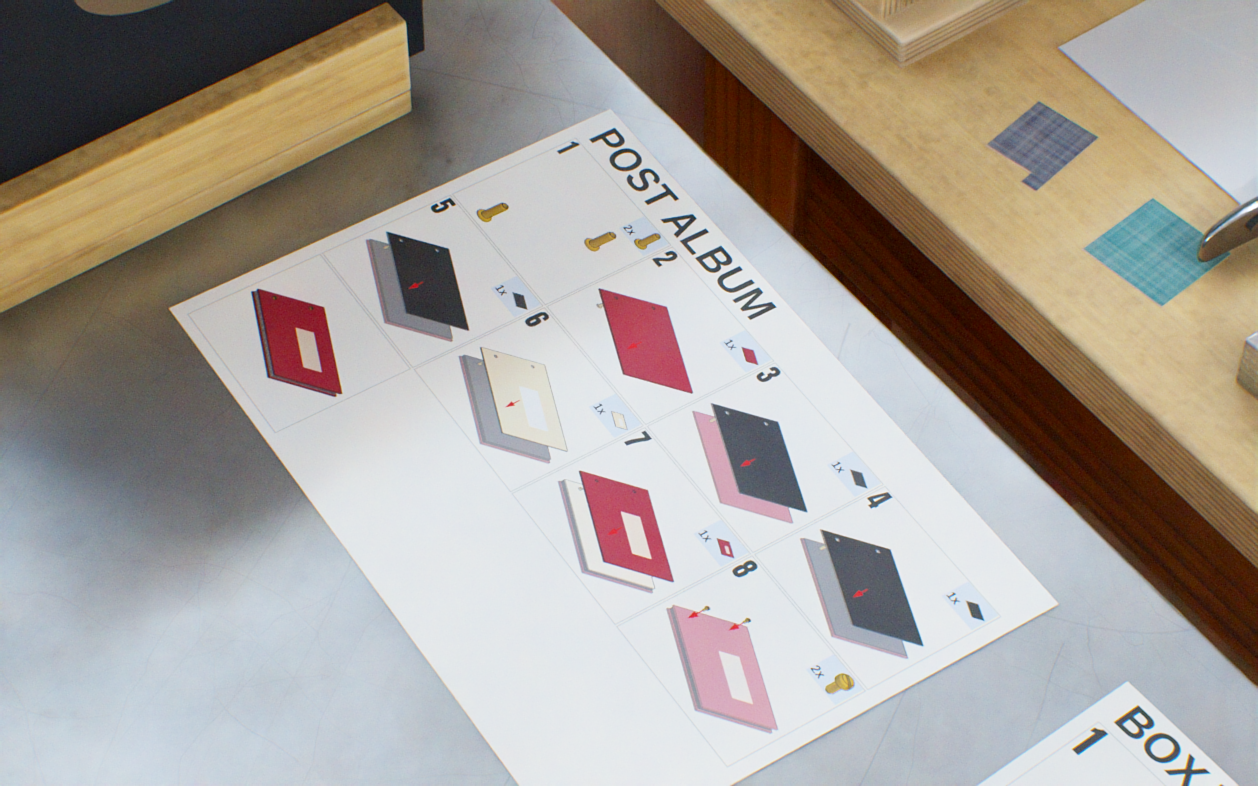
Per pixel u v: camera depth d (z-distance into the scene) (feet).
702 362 3.642
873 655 3.371
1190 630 3.396
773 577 3.439
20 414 3.593
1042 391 4.164
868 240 4.379
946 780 3.270
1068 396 4.112
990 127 4.036
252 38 3.714
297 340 3.664
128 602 3.419
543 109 3.917
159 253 3.756
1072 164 3.993
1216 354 3.784
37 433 3.574
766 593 3.425
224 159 3.755
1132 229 3.917
